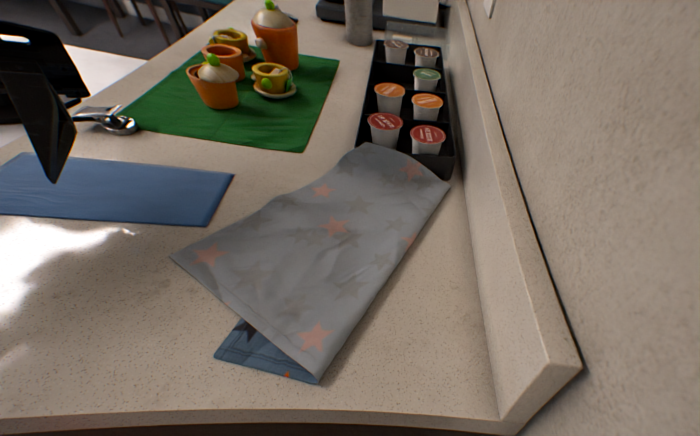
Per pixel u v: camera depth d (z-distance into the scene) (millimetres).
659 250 160
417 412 268
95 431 308
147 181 419
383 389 277
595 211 207
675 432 149
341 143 528
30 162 420
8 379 271
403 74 682
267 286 332
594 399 197
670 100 165
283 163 476
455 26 737
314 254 365
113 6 2984
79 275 329
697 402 140
